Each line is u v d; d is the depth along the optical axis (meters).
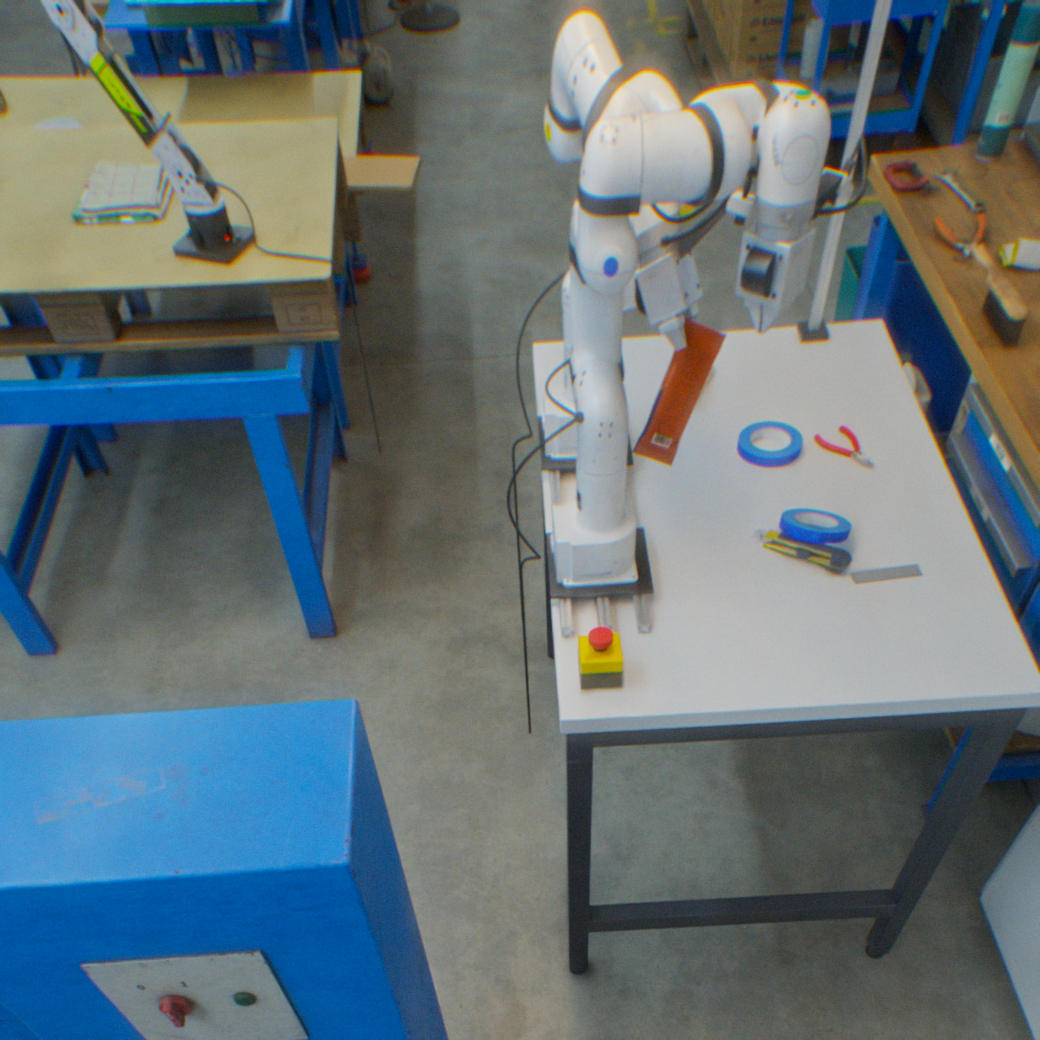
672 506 1.722
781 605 1.569
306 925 0.831
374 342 3.674
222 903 0.793
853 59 4.248
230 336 2.220
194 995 0.915
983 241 2.116
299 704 0.855
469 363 3.577
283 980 0.910
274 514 2.441
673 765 2.481
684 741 1.511
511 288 3.867
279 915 0.814
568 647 1.531
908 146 4.399
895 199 2.239
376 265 3.997
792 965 2.147
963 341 1.950
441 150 4.565
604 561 1.537
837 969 2.138
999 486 1.907
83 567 2.989
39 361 2.970
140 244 2.178
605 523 1.502
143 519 3.115
